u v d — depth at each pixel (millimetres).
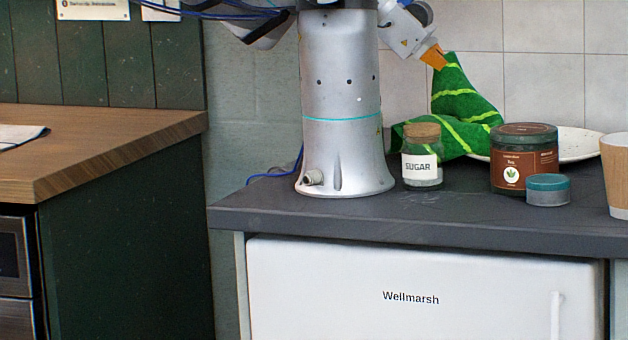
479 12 2575
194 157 2838
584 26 2510
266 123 2804
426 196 2187
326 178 2203
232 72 2805
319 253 2145
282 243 2170
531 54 2558
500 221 2032
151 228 2697
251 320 2221
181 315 2822
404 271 2099
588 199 2131
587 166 2334
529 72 2567
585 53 2521
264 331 2214
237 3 2298
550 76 2554
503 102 2599
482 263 2051
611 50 2502
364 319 2143
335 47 2156
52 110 2903
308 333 2186
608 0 2483
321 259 2146
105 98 2908
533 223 2016
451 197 2175
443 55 2418
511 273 2037
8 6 2944
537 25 2541
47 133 2665
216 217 2180
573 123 2559
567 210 2075
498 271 2043
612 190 2010
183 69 2824
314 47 2166
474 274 2058
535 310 2036
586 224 2000
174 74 2834
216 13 2321
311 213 2120
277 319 2200
